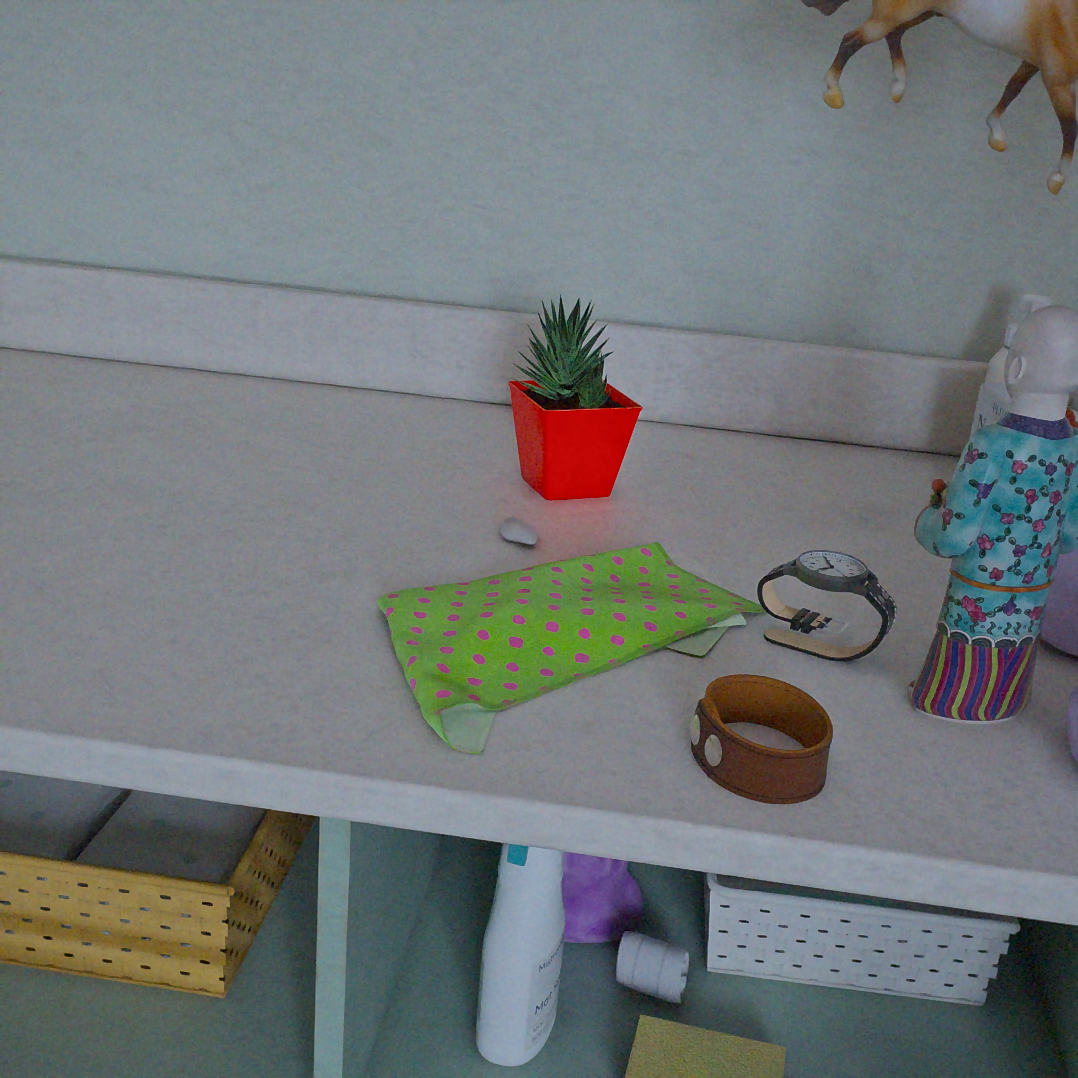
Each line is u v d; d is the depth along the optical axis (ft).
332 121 4.028
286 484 3.355
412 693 2.425
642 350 4.006
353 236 4.143
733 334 4.098
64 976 3.153
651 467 3.697
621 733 2.352
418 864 3.350
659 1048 2.985
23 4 4.023
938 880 2.079
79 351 4.241
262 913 3.374
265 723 2.290
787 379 3.980
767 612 2.714
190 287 4.118
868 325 4.036
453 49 3.910
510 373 4.084
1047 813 2.220
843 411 3.992
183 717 2.287
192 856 3.315
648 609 2.732
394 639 2.544
